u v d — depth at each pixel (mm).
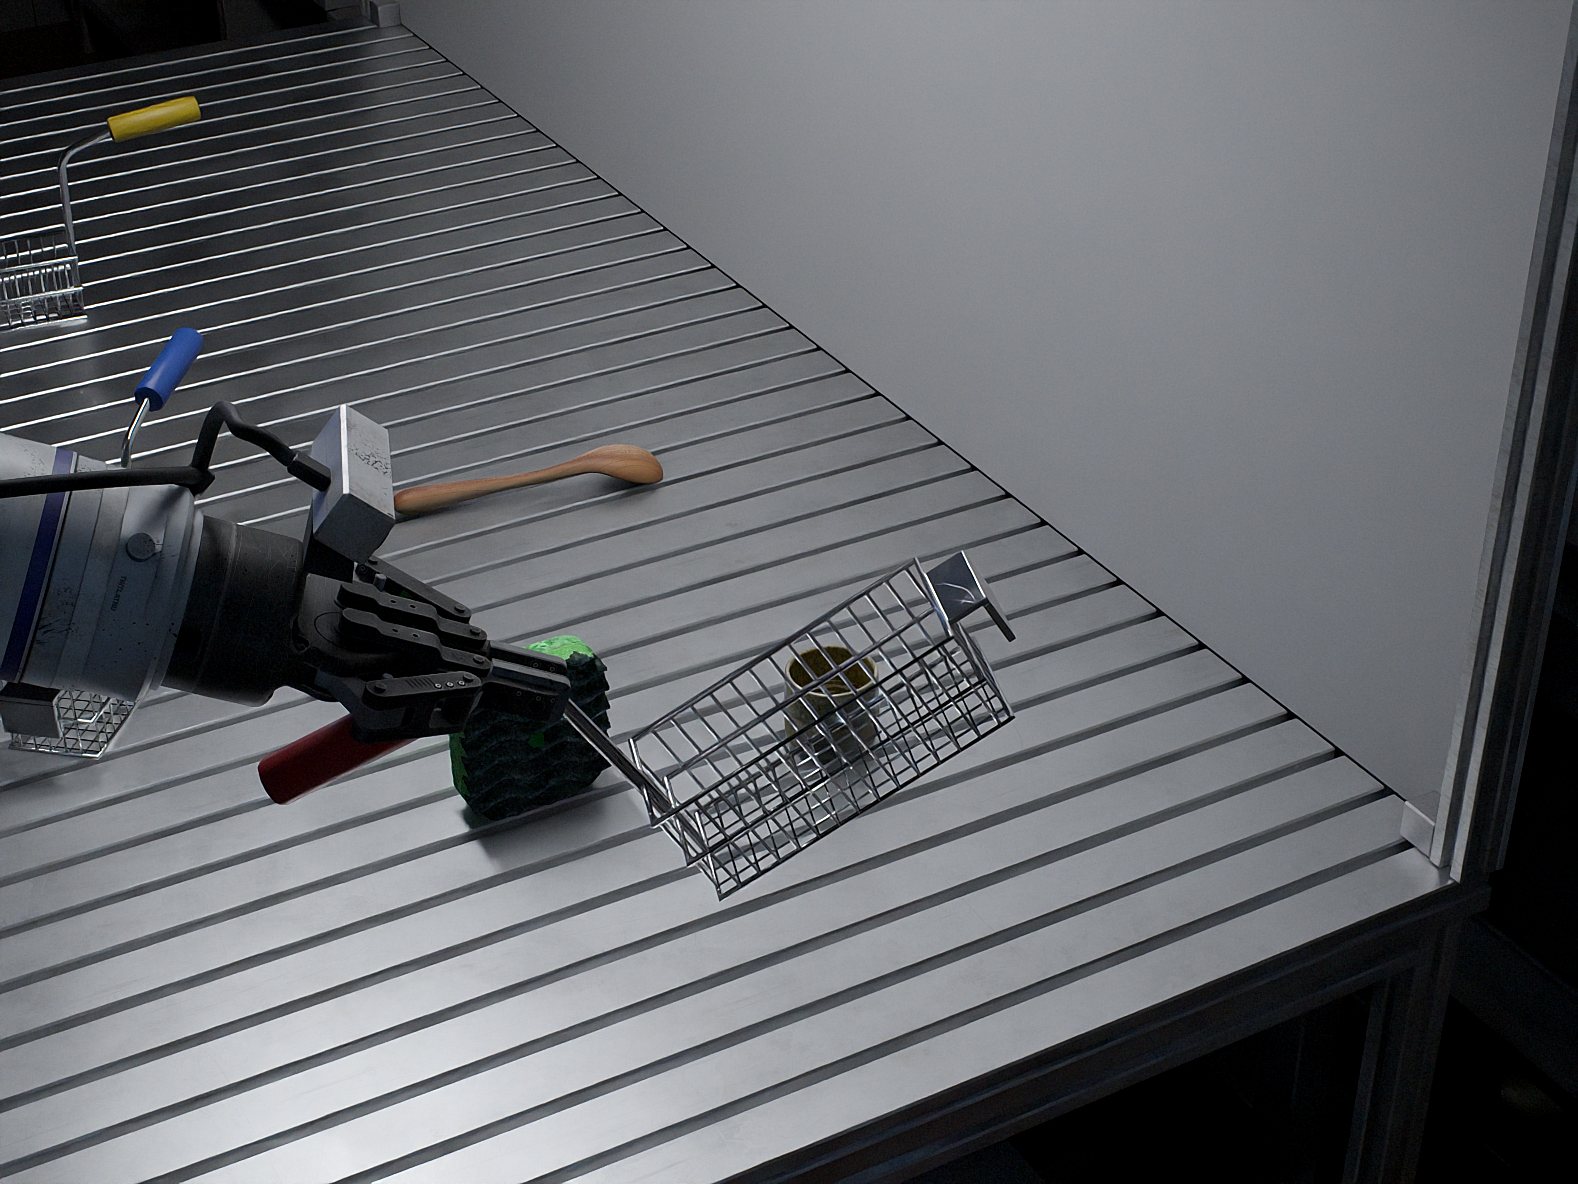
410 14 2870
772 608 1802
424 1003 1436
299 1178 1317
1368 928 1503
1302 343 1570
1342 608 1606
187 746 1656
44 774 1634
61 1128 1349
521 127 2620
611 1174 1319
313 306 2246
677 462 1991
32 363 2147
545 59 2547
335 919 1501
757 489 1954
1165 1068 1477
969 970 1460
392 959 1470
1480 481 1456
